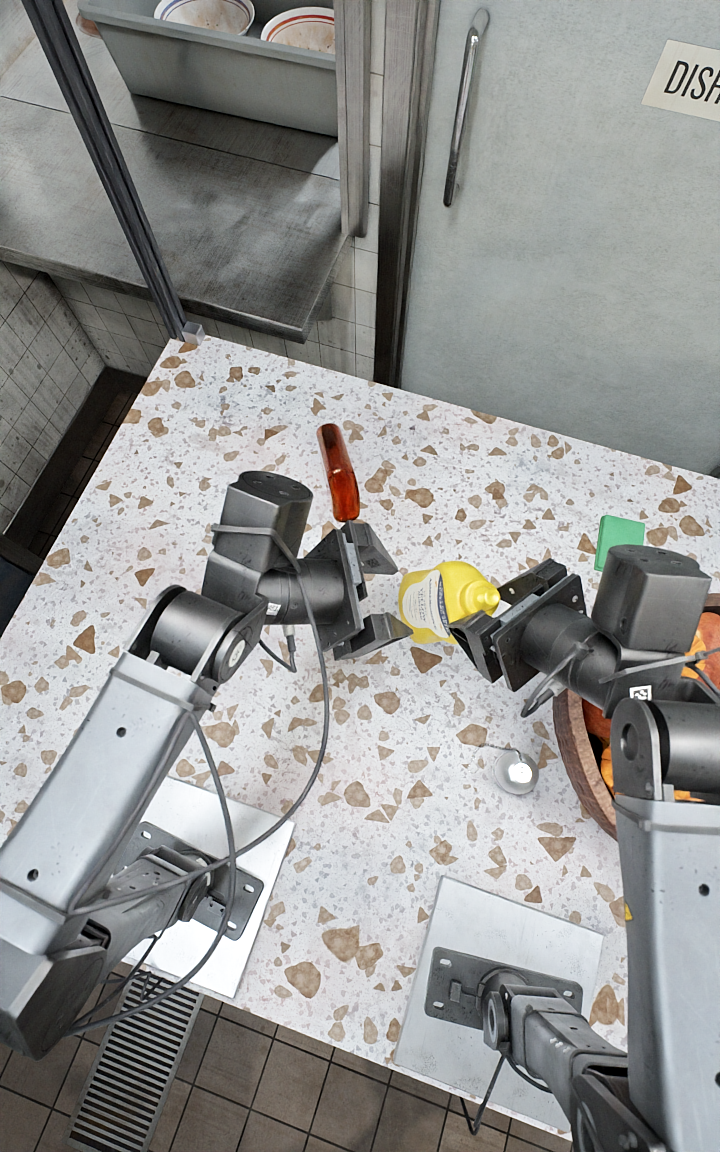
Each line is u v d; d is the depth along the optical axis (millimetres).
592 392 1343
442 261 1147
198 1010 1368
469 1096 663
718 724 328
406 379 1518
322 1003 692
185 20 1189
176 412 968
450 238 1094
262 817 745
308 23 1163
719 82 755
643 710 335
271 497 400
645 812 320
